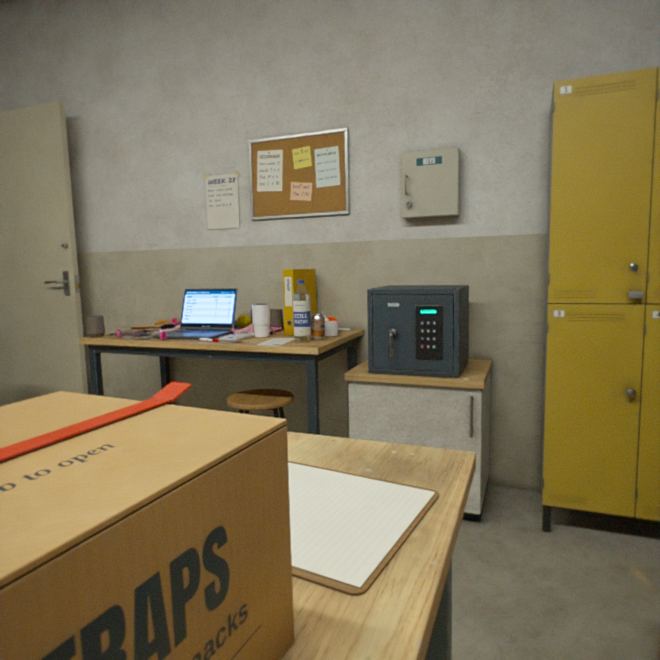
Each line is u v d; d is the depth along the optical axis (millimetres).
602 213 1829
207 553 291
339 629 402
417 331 2083
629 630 1501
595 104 1797
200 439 329
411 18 2388
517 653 1423
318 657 373
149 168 3029
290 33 2611
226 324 2602
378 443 815
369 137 2528
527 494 2388
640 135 1759
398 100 2455
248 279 2874
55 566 204
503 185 2330
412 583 457
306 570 475
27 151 3146
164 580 260
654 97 1731
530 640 1471
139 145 3035
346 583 454
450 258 2455
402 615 416
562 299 1911
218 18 2748
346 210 2600
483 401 2102
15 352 3401
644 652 1416
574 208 1860
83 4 3060
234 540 315
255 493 334
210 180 2882
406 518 565
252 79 2719
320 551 504
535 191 2285
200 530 285
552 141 1869
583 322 1895
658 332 1811
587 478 1955
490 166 2340
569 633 1495
